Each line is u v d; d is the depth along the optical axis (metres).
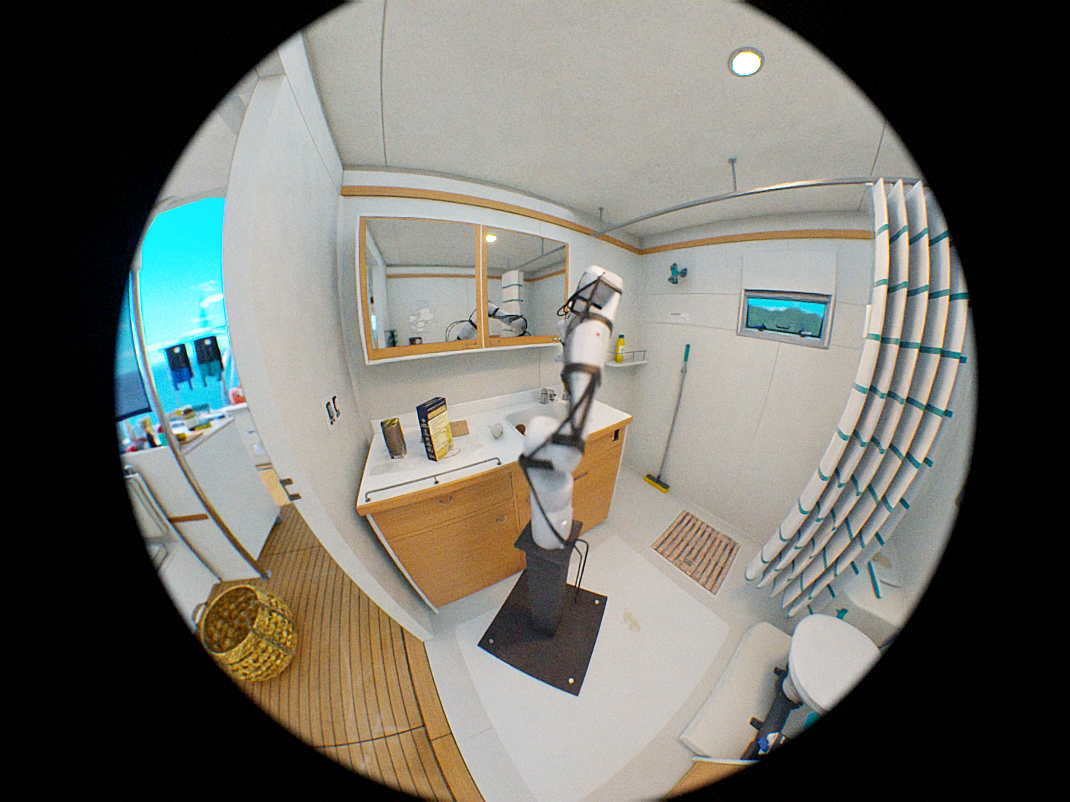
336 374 0.576
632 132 0.478
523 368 1.195
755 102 0.216
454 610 0.754
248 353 0.207
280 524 0.893
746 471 1.067
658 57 0.196
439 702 0.352
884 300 0.216
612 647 0.603
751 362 1.002
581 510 1.081
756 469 1.011
